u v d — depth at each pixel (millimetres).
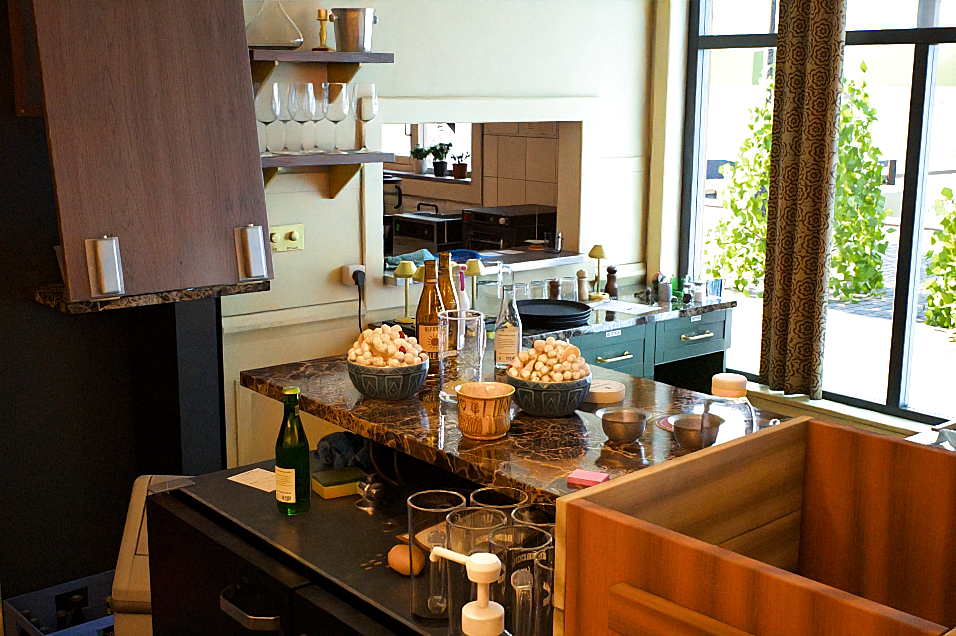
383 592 1754
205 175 3231
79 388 3410
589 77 4530
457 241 5298
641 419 1897
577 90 4500
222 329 3660
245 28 3316
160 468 3421
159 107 3149
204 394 3306
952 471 949
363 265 3969
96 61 3041
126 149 3088
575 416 2014
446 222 5243
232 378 3723
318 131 3790
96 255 3011
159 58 3151
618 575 806
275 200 3721
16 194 3208
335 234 3887
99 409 3460
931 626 645
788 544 1057
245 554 1927
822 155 4271
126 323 3472
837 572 1041
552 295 4268
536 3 4298
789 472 1039
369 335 2114
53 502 3415
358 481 2172
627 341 4180
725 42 4567
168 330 3261
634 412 1908
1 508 3319
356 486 2111
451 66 4093
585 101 4511
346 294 3954
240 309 3703
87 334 3400
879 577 1010
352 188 3902
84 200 3015
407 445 1891
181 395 3261
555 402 1977
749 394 4544
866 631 668
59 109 2978
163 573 2176
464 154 5876
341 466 2281
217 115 3256
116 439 3510
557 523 845
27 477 3353
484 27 4160
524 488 1675
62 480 3422
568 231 4663
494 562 887
